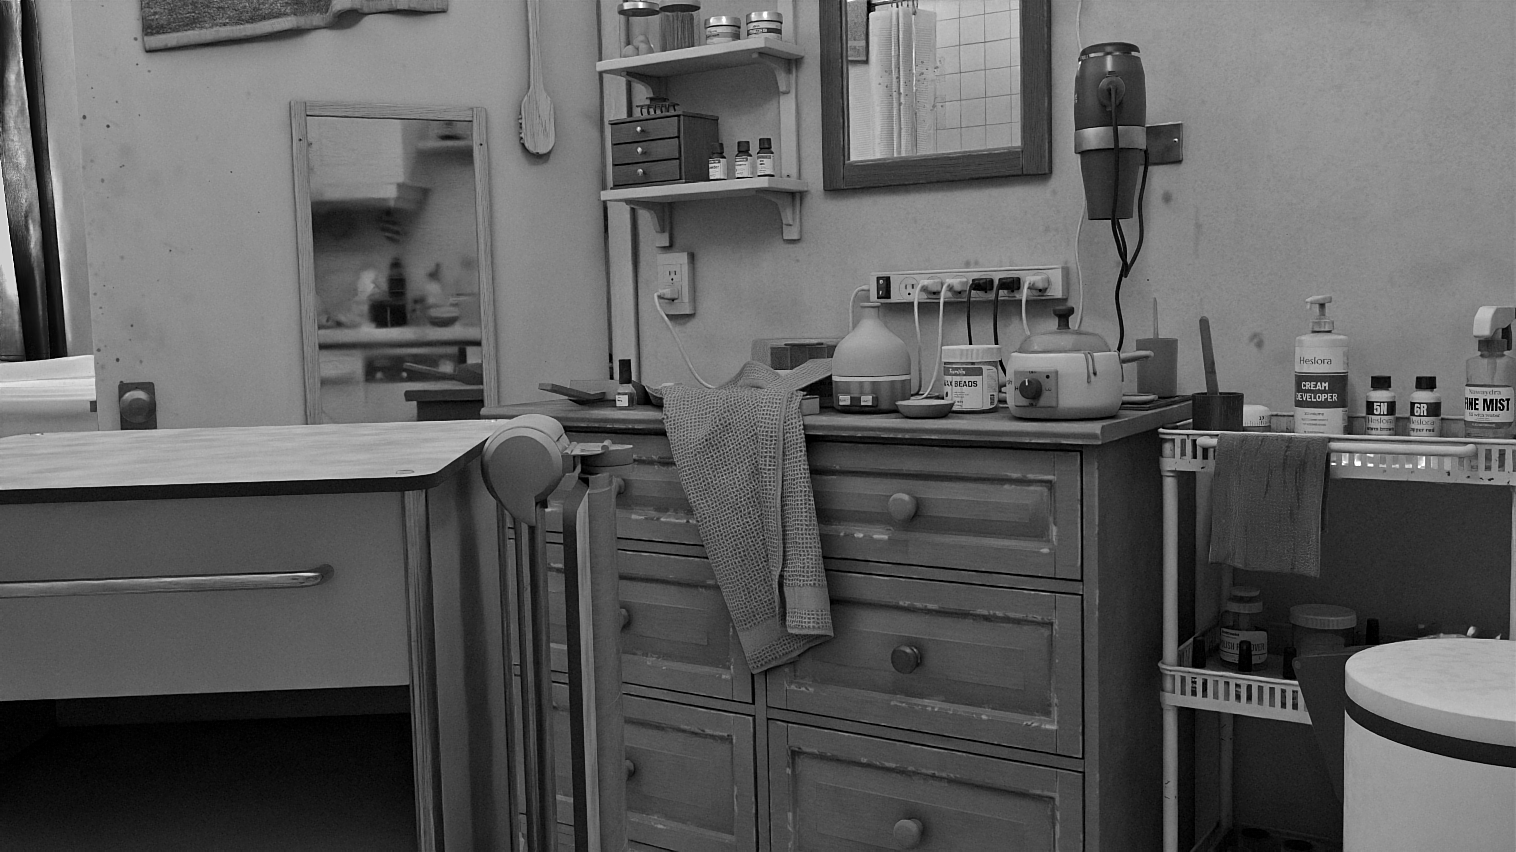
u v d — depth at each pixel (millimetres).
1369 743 1337
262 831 998
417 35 2491
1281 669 1939
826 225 2401
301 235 2416
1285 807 2053
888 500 1871
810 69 2392
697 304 2568
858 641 1916
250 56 2373
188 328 2359
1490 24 1820
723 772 2072
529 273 2609
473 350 2567
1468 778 1246
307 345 2432
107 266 2299
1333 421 1866
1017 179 2201
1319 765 2021
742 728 2038
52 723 1261
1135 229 2103
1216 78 2018
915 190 2301
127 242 2310
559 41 2605
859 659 1918
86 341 3685
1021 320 2218
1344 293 1947
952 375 1894
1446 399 1887
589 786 965
